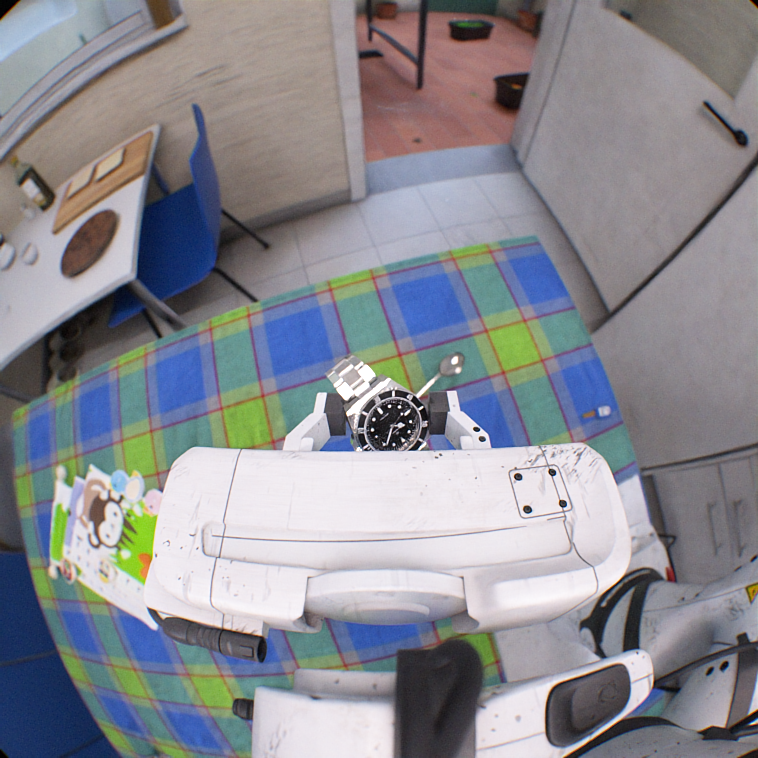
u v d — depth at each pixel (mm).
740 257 475
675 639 178
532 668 376
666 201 806
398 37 2217
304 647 403
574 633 333
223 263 1430
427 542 123
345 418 199
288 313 541
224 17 511
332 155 1228
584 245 1356
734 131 366
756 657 68
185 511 127
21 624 358
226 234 1419
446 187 1536
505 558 116
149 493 450
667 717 102
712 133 472
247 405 501
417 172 1567
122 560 417
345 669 393
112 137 713
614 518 114
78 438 485
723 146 460
